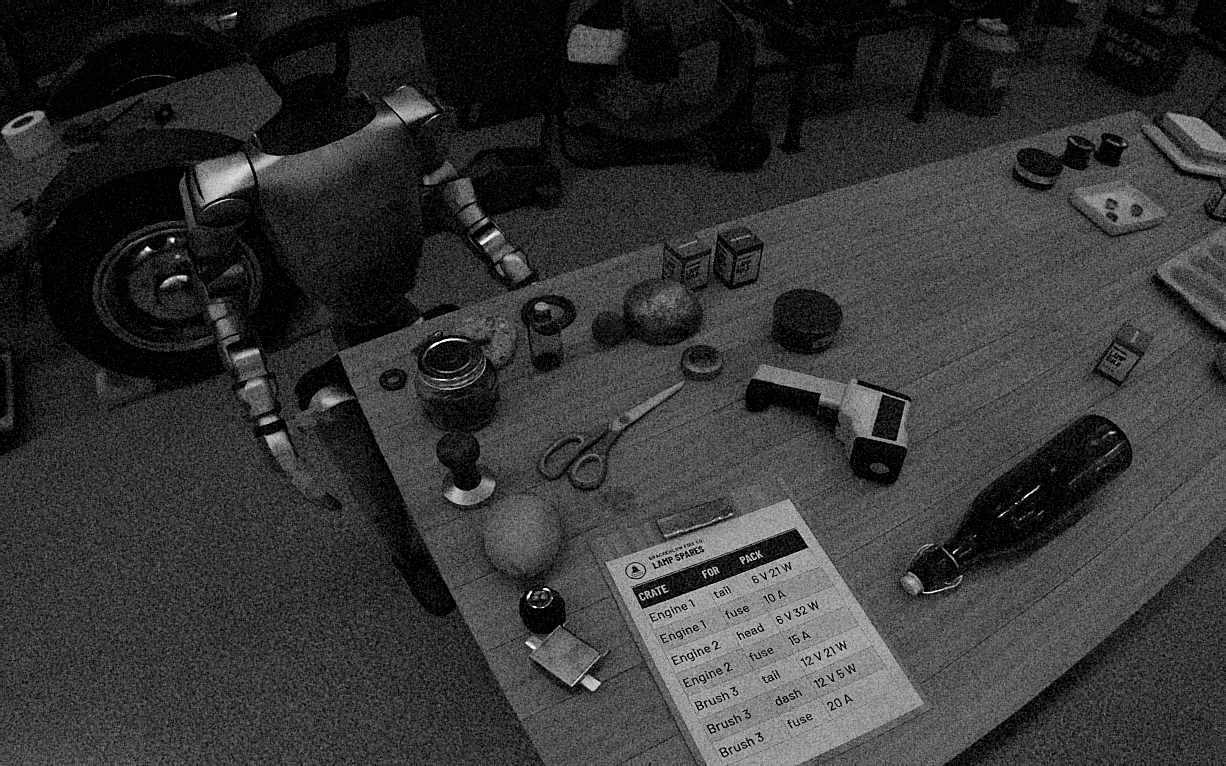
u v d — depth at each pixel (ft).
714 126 9.794
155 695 4.670
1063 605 2.414
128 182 5.123
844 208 3.928
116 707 4.572
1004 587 2.467
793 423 2.943
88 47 6.781
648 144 9.283
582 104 8.784
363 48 11.746
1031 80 11.693
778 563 2.519
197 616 5.115
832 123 10.095
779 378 2.939
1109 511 2.675
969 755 4.589
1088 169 4.399
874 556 2.554
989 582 2.481
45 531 5.494
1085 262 3.720
